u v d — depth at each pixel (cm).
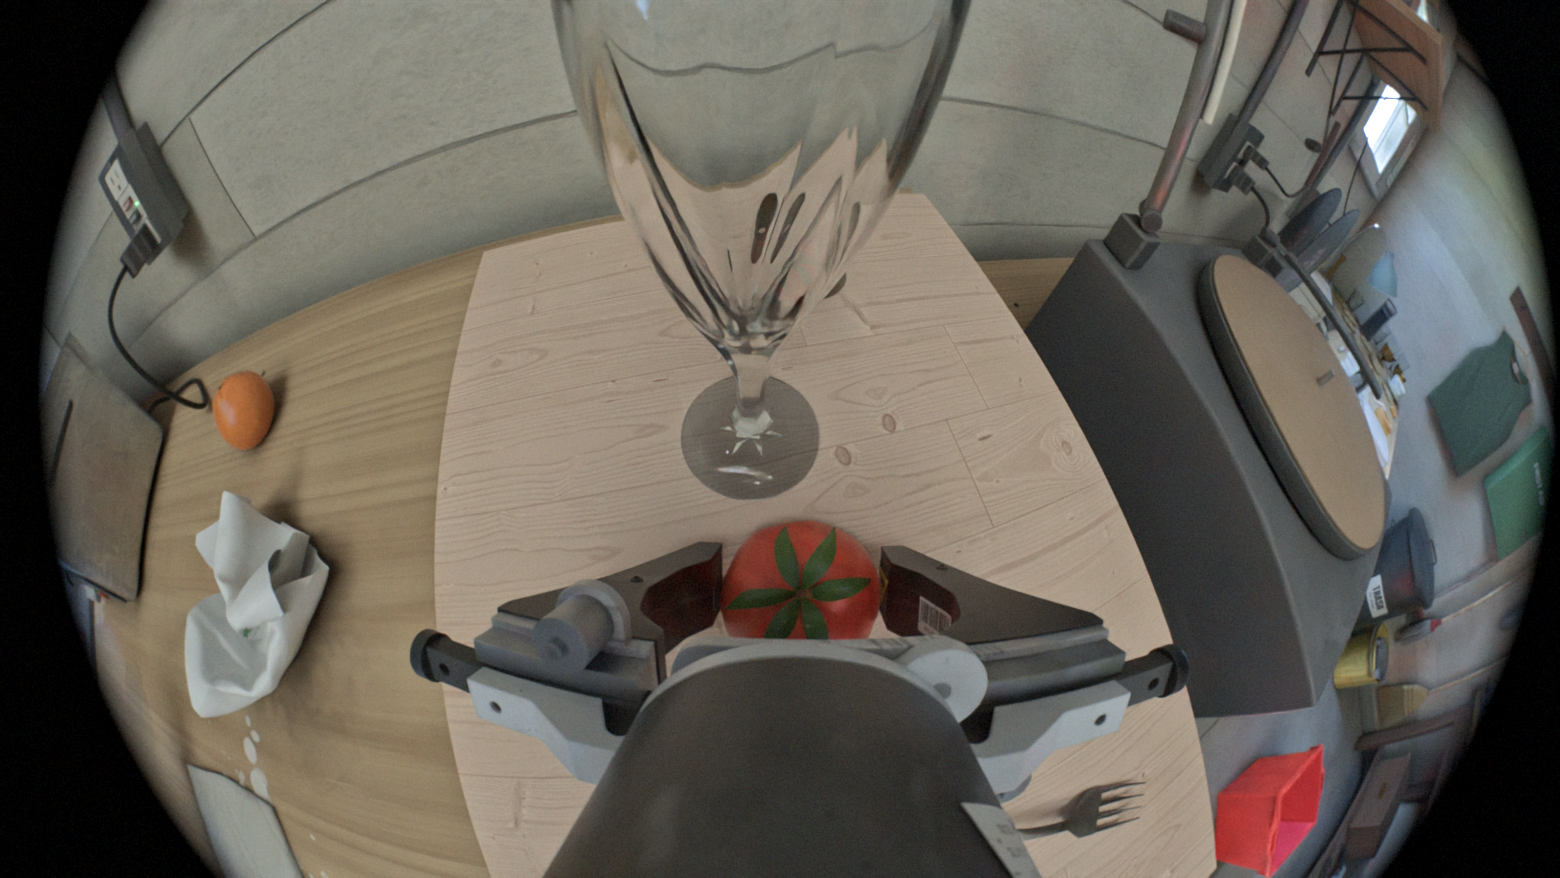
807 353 23.8
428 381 20.8
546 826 10.2
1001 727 5.8
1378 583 59.4
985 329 26.2
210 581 9.7
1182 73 27.8
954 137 33.4
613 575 11.4
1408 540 49.3
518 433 19.6
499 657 6.8
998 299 27.9
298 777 6.5
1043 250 50.3
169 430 12.9
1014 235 46.6
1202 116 15.5
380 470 17.5
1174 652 6.5
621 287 25.3
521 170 25.6
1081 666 6.6
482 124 21.5
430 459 18.4
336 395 19.3
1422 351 54.1
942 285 27.9
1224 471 18.1
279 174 14.8
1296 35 18.9
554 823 10.4
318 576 12.0
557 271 25.7
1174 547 21.9
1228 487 17.8
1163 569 22.7
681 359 22.8
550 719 5.6
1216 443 18.6
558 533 17.3
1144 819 10.6
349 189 19.7
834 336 24.6
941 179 37.4
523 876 8.4
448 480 17.7
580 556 16.9
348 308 23.2
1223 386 20.1
